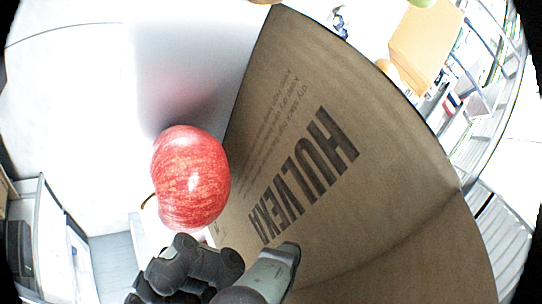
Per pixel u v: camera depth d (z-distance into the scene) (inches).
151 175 3.56
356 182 2.91
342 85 2.90
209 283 2.78
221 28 3.81
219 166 4.40
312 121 3.59
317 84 3.34
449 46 5.34
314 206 3.79
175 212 3.47
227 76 5.08
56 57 8.65
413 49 8.02
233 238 7.62
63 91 13.68
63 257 14.96
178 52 3.55
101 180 34.78
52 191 17.86
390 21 7.70
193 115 5.31
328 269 3.54
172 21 2.89
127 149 4.25
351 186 3.01
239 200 6.55
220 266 2.60
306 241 4.07
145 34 2.65
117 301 34.96
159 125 4.64
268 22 4.15
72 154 22.15
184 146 3.77
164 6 2.51
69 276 14.59
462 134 41.94
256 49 4.70
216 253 2.74
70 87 15.04
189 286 2.48
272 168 4.81
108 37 17.36
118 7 15.28
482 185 39.97
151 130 4.53
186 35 3.37
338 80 2.95
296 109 3.89
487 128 50.77
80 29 11.07
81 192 29.57
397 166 2.23
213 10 3.31
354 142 2.88
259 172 5.30
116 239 52.73
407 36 8.14
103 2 12.13
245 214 6.34
